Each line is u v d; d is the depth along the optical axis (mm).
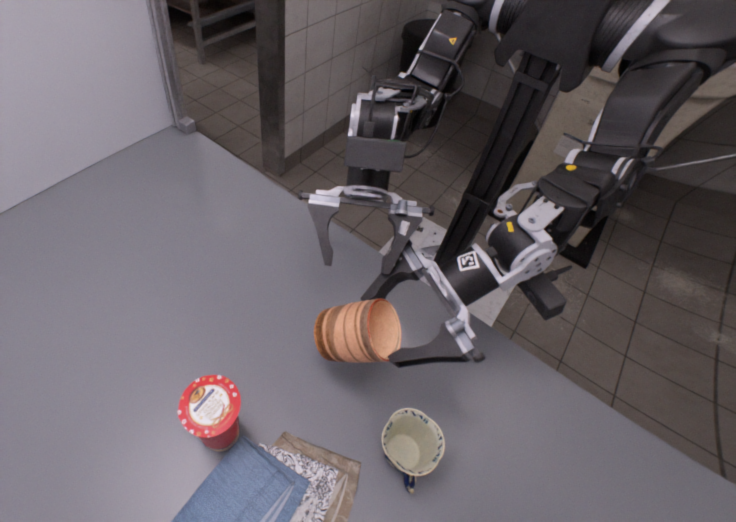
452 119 2569
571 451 544
